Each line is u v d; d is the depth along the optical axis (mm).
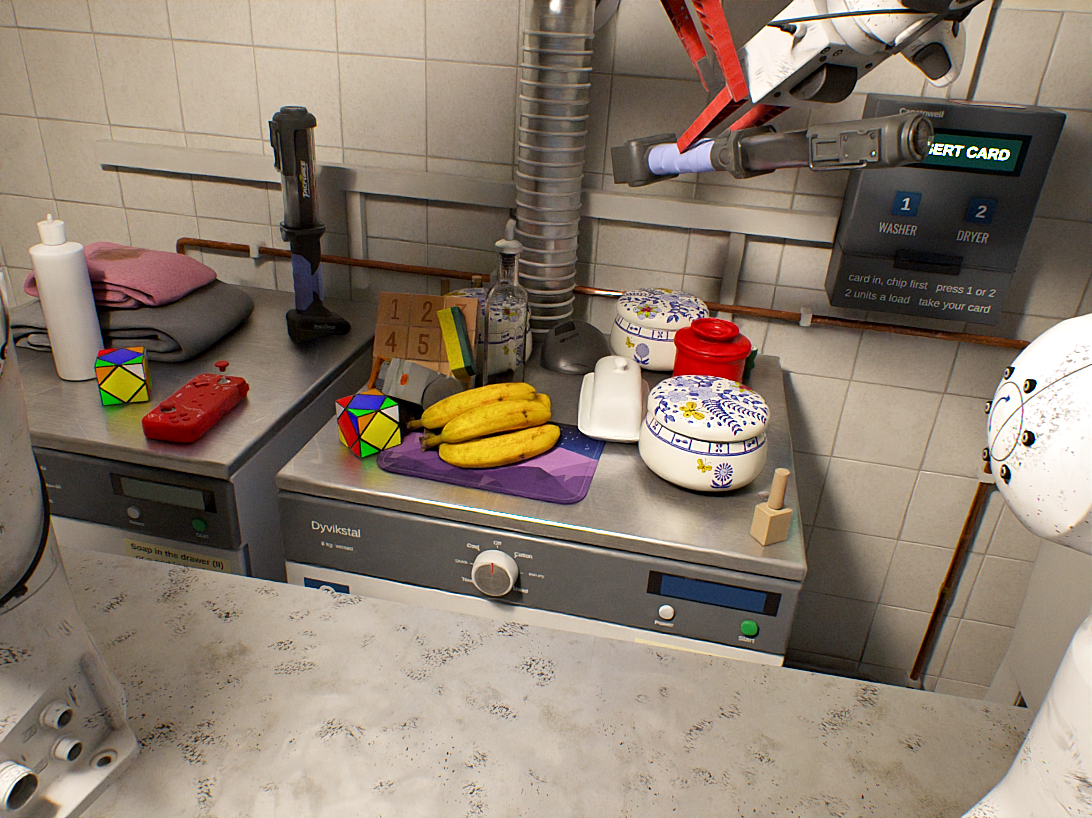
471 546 903
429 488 914
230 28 1342
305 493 926
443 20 1264
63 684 508
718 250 1328
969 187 1111
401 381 972
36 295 1176
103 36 1395
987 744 601
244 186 1461
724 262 1335
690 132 805
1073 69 1115
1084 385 303
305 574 983
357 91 1342
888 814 543
